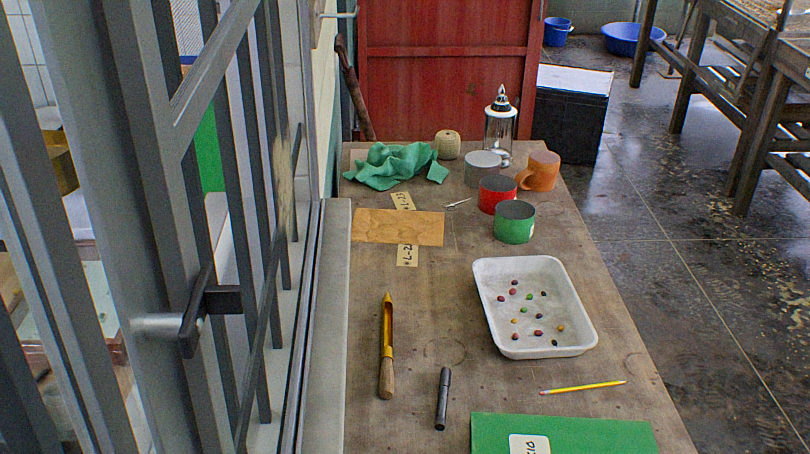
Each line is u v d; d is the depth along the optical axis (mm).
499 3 3189
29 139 328
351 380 1246
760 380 2444
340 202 1255
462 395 1219
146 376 331
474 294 1462
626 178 3695
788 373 2476
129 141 312
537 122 3771
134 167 318
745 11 3316
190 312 331
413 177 1893
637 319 2716
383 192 1822
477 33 3260
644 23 4576
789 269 3013
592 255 1589
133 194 316
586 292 1472
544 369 1276
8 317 227
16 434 243
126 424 451
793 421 2288
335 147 2058
